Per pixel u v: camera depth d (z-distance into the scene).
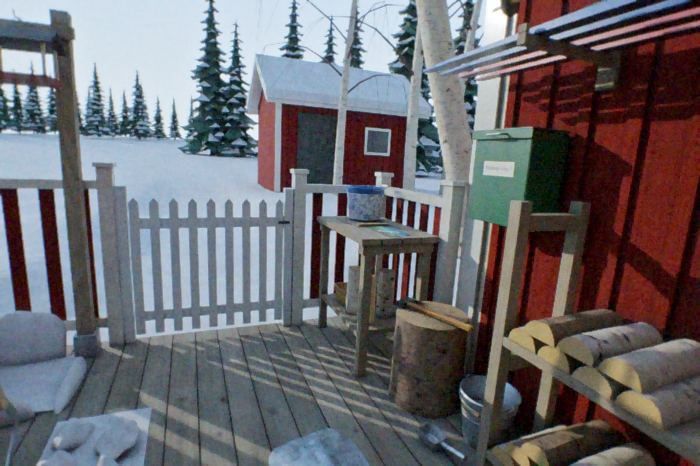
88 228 1.920
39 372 1.745
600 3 0.847
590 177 1.265
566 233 1.271
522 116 1.520
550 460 1.053
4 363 1.772
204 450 1.364
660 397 0.812
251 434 1.459
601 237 1.236
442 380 1.583
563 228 1.206
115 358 1.930
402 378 1.653
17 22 1.546
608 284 1.202
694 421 0.812
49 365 1.807
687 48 0.995
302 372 1.907
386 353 2.143
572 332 1.058
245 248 2.238
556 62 1.270
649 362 0.862
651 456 1.069
